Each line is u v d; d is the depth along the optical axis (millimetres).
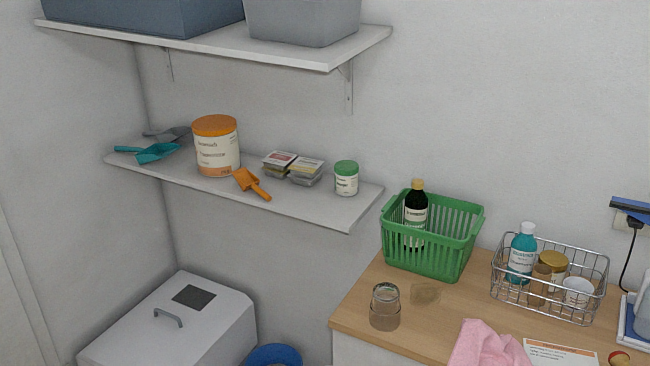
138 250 2035
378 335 1213
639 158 1194
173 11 1215
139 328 1911
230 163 1615
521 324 1237
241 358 2081
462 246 1282
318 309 1951
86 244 1811
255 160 1717
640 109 1149
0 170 1492
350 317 1264
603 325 1232
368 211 1630
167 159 1733
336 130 1551
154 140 1862
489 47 1239
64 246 1735
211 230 2043
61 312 1786
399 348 1187
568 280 1281
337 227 1395
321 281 1875
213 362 1907
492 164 1366
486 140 1344
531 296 1276
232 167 1626
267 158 1608
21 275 1606
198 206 2015
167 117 1874
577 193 1295
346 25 1223
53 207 1665
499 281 1277
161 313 1925
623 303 1257
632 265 1312
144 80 1845
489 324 1238
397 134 1459
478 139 1353
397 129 1452
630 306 1259
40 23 1441
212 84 1703
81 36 1617
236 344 2022
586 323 1238
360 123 1501
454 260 1442
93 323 1921
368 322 1249
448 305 1294
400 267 1410
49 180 1631
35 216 1618
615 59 1129
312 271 1874
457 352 1144
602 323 1238
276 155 1625
